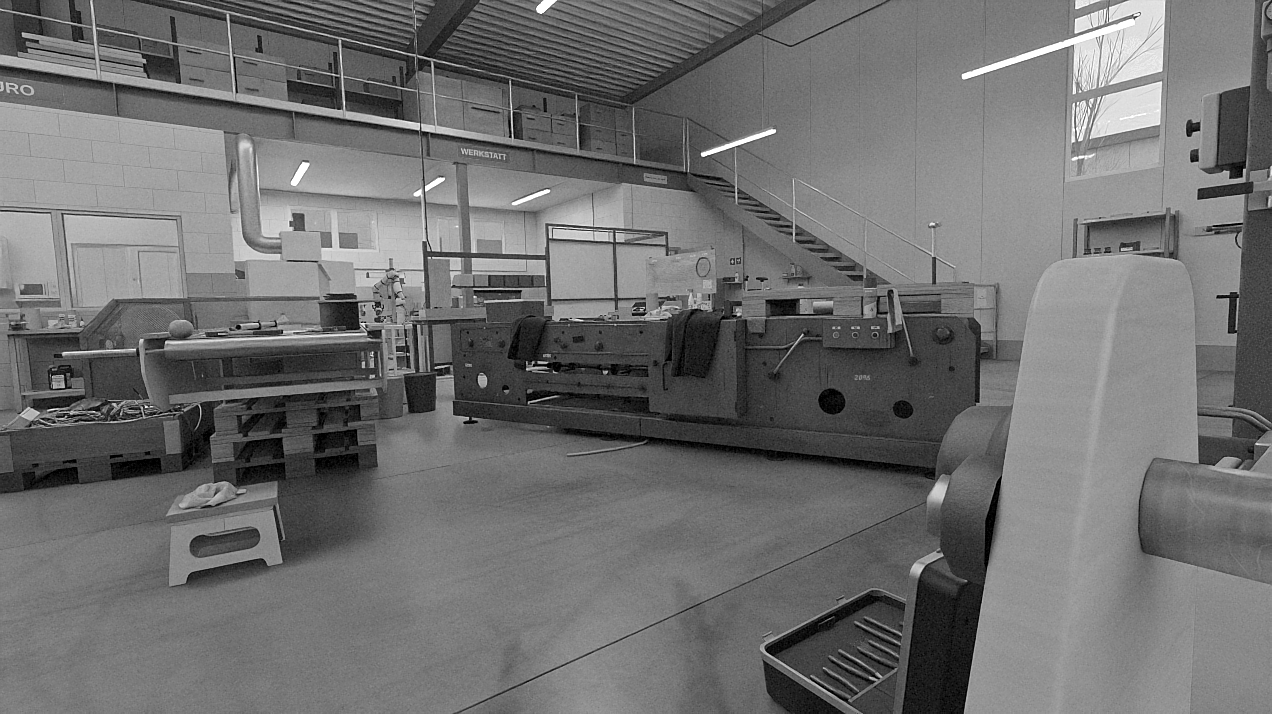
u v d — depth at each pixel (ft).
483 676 4.682
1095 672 0.386
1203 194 2.936
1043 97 25.262
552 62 42.685
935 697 3.199
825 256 32.688
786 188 36.685
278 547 6.934
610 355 12.820
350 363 16.590
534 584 6.230
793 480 9.622
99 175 21.641
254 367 11.859
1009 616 0.376
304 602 5.982
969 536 0.402
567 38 39.307
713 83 41.164
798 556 6.730
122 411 11.127
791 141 36.122
